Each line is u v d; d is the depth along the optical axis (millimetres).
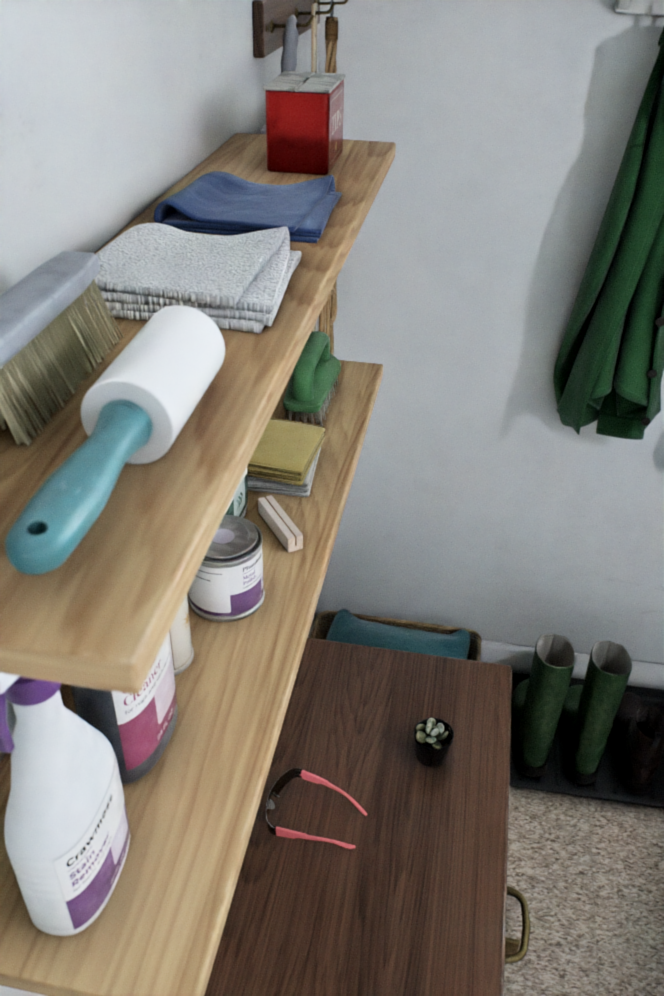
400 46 1562
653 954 1734
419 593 2274
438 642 2156
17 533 374
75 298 553
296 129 944
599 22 1484
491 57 1546
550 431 1946
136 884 610
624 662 1938
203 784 681
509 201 1683
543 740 2000
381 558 2231
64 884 541
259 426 536
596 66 1524
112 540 428
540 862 1903
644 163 1482
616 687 1863
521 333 1829
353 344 1911
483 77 1567
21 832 520
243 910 1204
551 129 1596
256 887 1232
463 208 1706
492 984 1125
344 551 2239
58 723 515
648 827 1978
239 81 1124
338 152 1015
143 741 661
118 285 632
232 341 614
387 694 1535
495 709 1511
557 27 1500
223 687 764
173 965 564
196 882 613
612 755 2133
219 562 798
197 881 613
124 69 774
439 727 1383
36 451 493
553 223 1691
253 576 819
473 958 1154
